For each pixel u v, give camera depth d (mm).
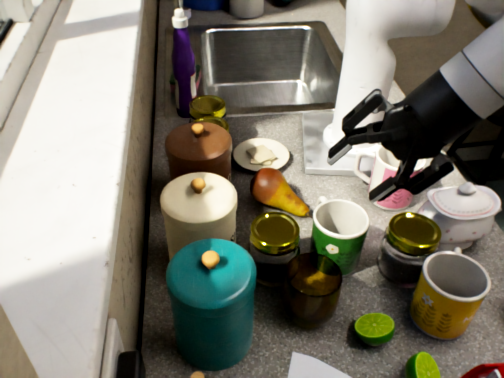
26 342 366
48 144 555
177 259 594
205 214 655
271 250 684
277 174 845
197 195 678
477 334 687
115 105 621
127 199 684
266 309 712
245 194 905
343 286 746
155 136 1046
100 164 529
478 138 2412
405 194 846
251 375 636
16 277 411
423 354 622
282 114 1118
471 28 2026
